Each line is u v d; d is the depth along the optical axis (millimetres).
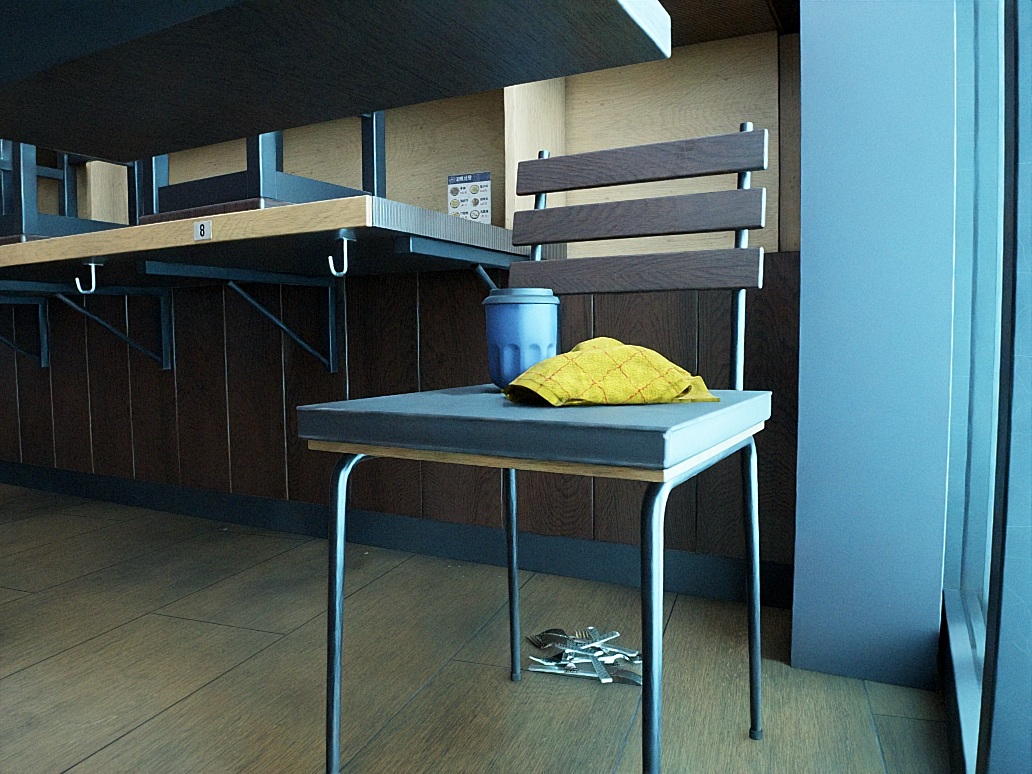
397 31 459
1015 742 474
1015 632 470
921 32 1023
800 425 1140
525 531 1676
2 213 2041
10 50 451
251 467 2070
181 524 2115
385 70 528
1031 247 453
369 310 1838
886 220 1064
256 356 2030
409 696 1095
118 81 534
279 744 961
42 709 1041
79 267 1510
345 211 1018
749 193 925
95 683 1126
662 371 750
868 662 1116
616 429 588
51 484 2555
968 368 1194
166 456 2240
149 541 1936
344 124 1837
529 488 1664
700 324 1461
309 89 566
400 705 1068
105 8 399
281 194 1229
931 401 1053
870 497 1100
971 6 1151
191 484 2195
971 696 856
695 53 1427
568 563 1635
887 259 1067
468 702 1076
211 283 2036
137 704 1063
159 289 2160
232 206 1205
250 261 1463
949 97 1013
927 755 909
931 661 1074
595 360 739
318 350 1924
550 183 1070
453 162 1698
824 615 1142
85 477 2454
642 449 577
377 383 1842
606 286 1009
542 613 1424
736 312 935
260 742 966
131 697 1084
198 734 983
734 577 1466
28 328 2552
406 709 1056
